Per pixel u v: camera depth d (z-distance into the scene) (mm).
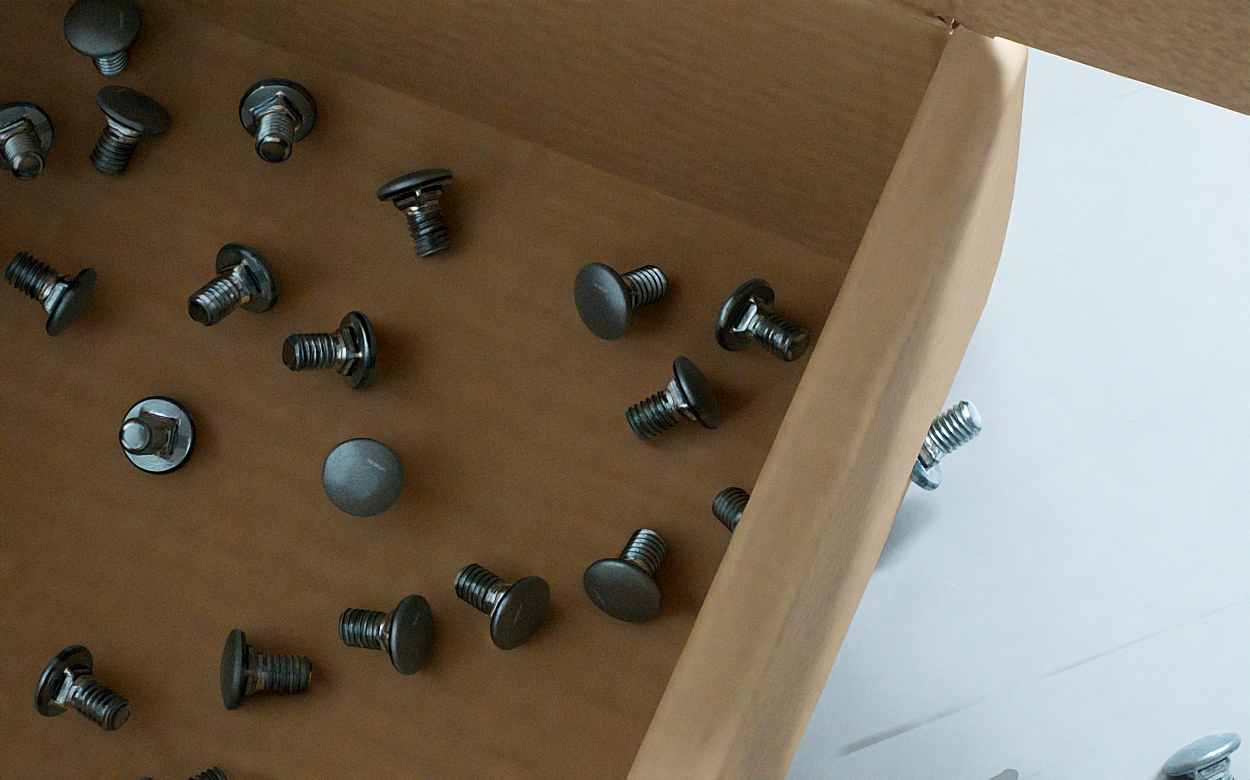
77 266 522
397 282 518
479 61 498
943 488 507
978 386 511
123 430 499
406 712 499
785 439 399
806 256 516
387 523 507
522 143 524
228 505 509
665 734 390
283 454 511
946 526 505
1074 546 503
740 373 511
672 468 507
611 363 513
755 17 438
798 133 472
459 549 505
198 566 507
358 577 505
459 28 488
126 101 516
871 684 499
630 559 495
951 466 508
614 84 484
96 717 492
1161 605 500
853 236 503
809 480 398
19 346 518
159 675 502
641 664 499
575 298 510
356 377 507
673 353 513
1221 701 495
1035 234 518
